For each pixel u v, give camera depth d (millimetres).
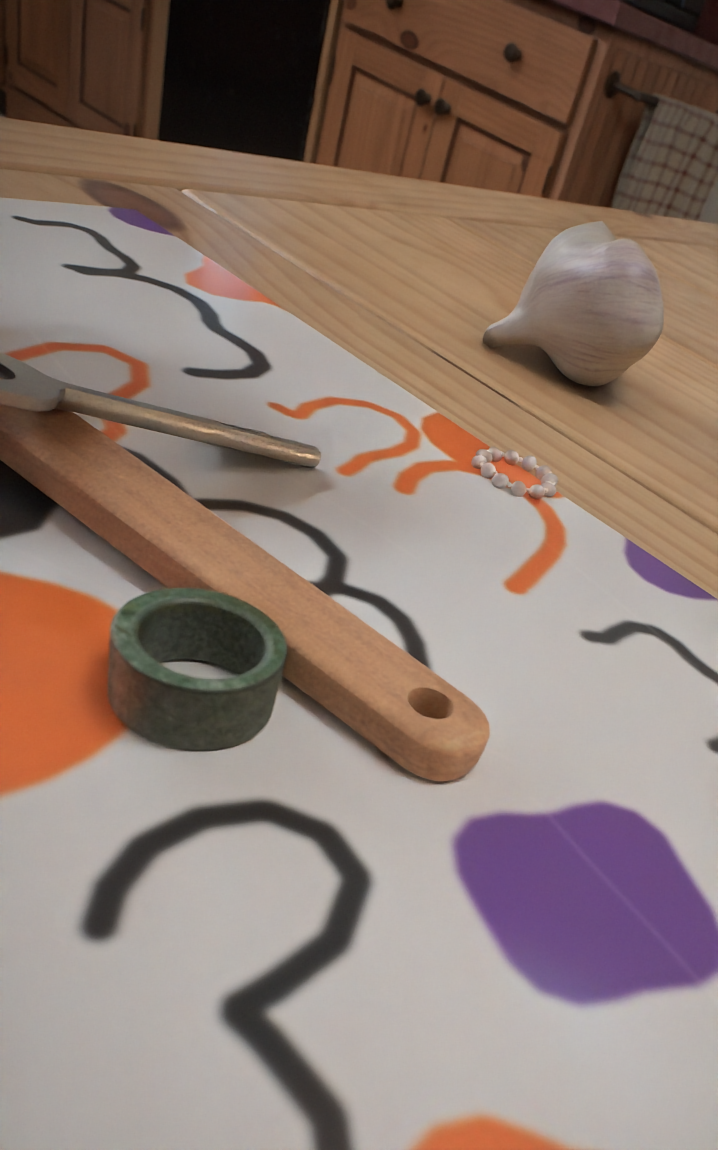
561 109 1860
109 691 149
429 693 166
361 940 131
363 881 140
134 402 202
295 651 162
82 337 253
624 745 188
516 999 132
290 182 482
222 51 2365
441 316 385
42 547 177
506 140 1957
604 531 264
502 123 1950
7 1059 104
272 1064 113
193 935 123
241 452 231
